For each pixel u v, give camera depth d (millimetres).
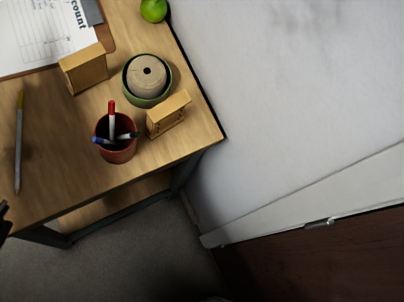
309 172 625
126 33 902
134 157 838
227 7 656
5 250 1554
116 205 1469
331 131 527
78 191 806
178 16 884
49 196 796
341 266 657
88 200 815
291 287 921
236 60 704
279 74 590
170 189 1530
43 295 1536
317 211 623
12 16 869
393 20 368
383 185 452
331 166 561
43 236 1091
